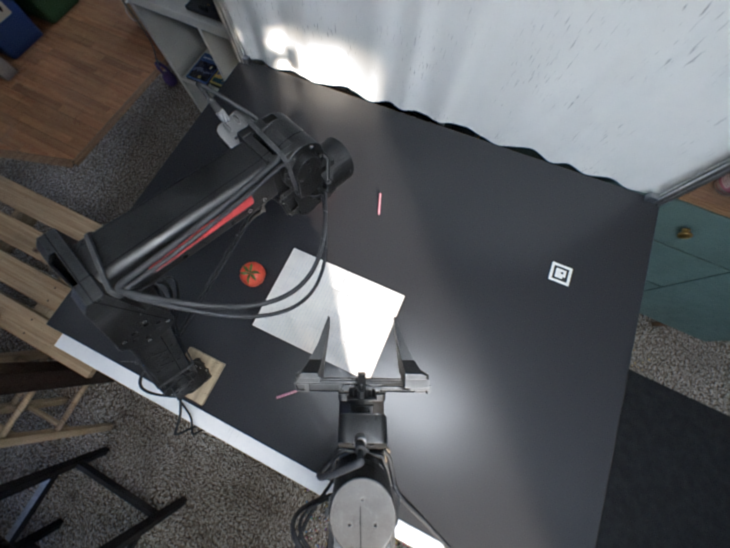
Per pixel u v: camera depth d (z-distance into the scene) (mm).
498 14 533
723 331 1181
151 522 1123
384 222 711
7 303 967
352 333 637
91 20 2238
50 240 240
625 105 571
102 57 2124
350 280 671
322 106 817
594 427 573
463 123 778
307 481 563
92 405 1451
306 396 603
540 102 629
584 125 631
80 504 1331
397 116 800
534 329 630
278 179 316
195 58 1553
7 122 1975
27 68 2112
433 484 553
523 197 720
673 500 1273
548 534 527
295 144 296
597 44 507
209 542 1278
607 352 612
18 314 955
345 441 253
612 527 1252
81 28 2216
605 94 568
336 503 257
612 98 564
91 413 1440
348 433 256
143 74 2067
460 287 660
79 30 2210
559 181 730
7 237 1037
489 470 557
